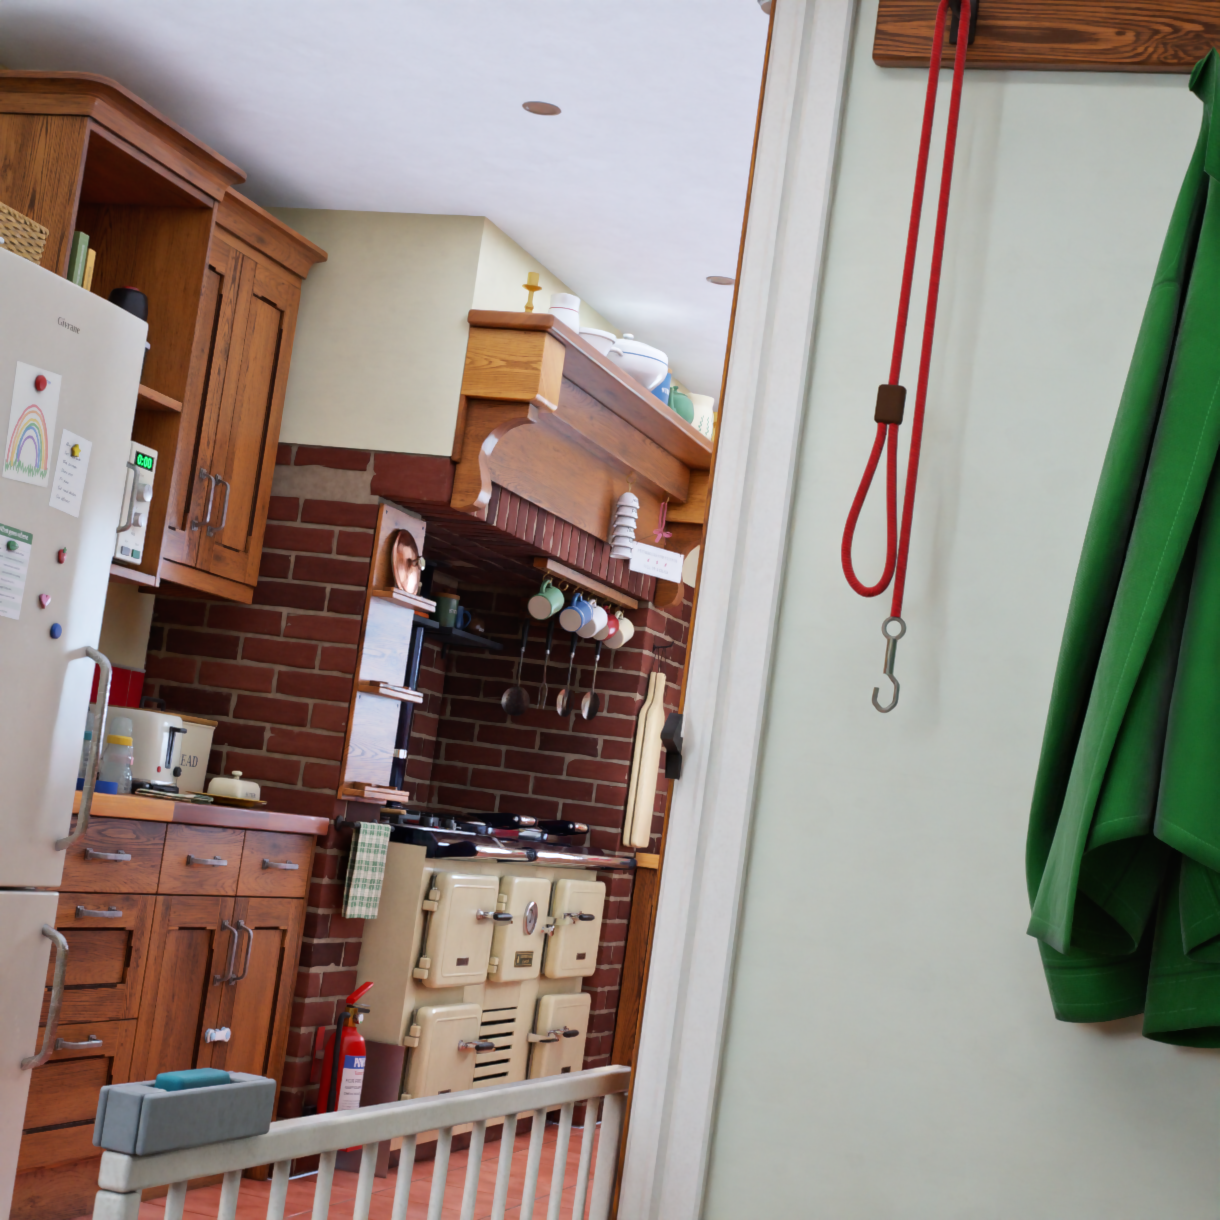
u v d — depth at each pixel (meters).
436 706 7.538
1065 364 1.920
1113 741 1.670
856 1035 1.898
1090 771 1.686
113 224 5.159
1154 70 1.922
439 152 5.211
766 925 1.933
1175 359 1.744
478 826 6.464
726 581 1.965
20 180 4.586
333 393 5.779
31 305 3.986
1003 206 1.955
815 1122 1.898
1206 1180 1.798
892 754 1.920
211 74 4.856
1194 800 1.663
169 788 5.264
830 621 1.952
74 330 4.127
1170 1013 1.740
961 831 1.894
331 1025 5.750
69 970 4.559
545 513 6.364
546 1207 5.677
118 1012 4.747
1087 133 1.941
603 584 7.050
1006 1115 1.852
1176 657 1.732
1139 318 1.906
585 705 7.378
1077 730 1.817
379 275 5.785
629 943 7.513
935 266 1.890
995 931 1.874
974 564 1.921
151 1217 4.879
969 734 1.903
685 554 7.476
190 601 5.827
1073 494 1.903
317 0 4.312
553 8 4.186
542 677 7.485
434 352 5.709
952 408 1.945
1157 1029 1.746
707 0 4.043
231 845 5.166
